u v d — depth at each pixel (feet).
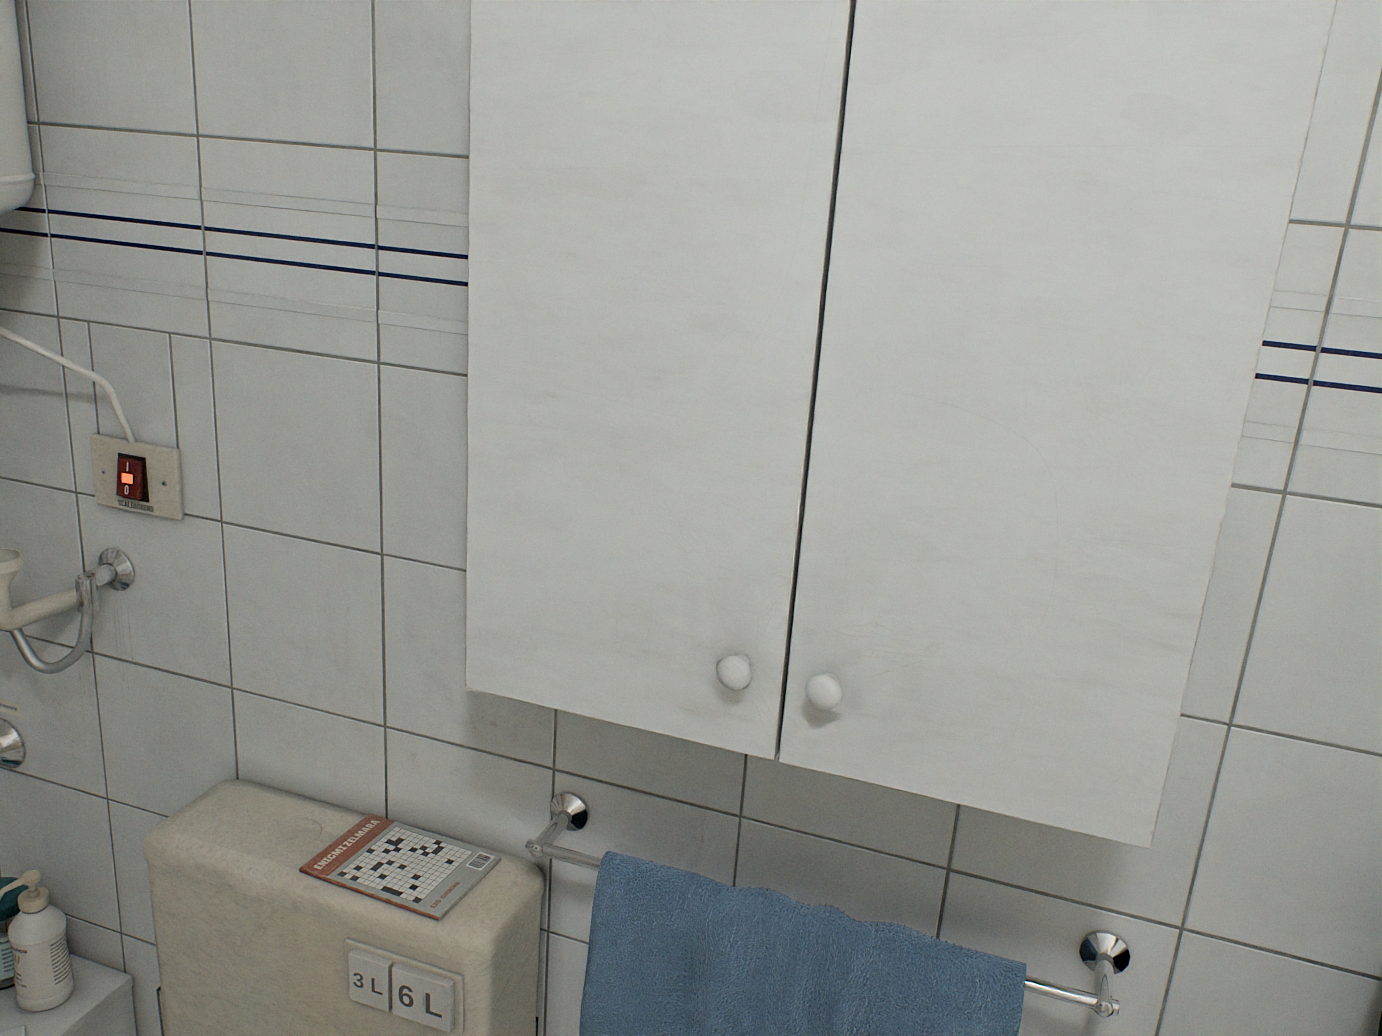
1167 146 2.223
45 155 3.988
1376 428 2.838
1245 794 3.189
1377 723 3.022
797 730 2.837
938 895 3.595
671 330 2.666
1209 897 3.303
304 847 4.037
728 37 2.445
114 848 4.848
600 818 3.954
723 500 2.737
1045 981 3.280
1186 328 2.298
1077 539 2.483
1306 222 2.773
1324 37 2.091
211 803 4.255
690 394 2.693
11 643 4.720
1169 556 2.428
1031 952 3.540
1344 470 2.887
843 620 2.717
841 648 2.738
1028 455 2.470
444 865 3.965
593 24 2.535
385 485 3.881
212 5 3.610
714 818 3.797
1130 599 2.479
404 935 3.730
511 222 2.728
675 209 2.585
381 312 3.699
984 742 2.680
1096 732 2.584
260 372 3.929
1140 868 3.349
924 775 2.754
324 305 3.764
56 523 4.448
